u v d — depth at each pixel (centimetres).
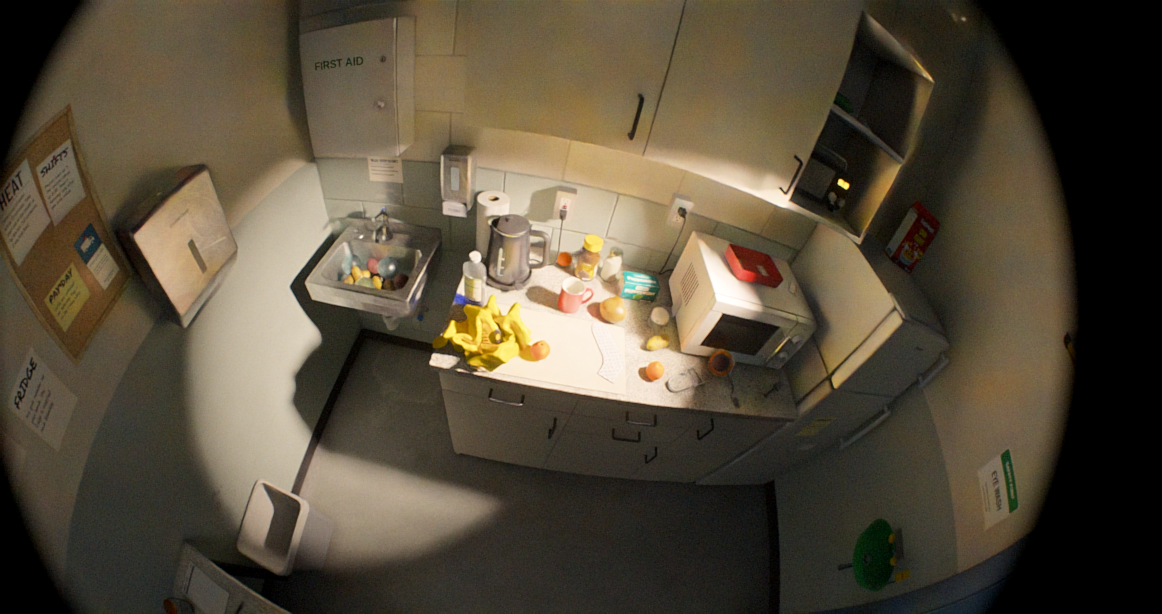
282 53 72.9
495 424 126.4
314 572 111.4
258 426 106.7
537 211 126.7
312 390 149.5
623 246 132.4
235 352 92.2
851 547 82.1
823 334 95.9
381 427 170.4
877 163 62.3
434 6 72.9
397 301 116.4
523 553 138.0
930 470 56.0
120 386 40.8
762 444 119.2
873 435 95.8
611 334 112.6
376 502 143.5
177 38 30.6
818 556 99.7
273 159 92.0
